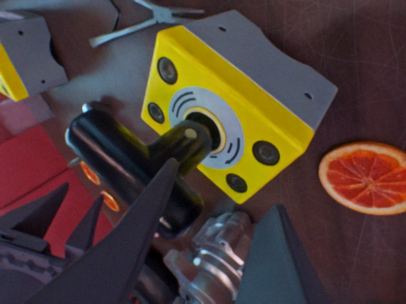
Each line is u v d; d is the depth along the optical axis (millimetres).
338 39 128
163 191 51
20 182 771
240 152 117
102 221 971
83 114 92
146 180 86
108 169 88
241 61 117
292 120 104
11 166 754
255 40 136
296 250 55
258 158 114
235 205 268
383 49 120
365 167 155
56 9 263
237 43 126
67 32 275
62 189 283
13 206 760
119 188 88
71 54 296
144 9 193
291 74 129
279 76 122
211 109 113
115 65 256
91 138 89
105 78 281
